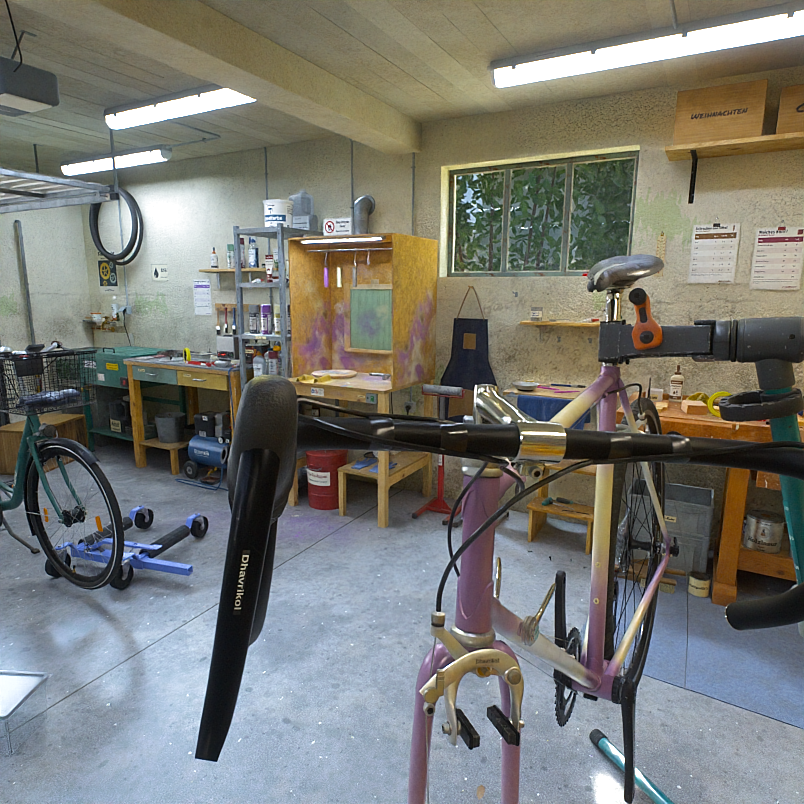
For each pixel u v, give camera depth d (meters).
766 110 2.738
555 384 3.401
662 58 2.329
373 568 2.961
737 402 0.967
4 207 4.484
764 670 2.174
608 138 3.095
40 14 2.188
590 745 1.817
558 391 3.170
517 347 3.541
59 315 5.343
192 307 4.898
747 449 0.466
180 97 3.031
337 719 1.922
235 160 4.395
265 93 2.557
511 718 0.531
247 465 0.248
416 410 3.973
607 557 1.008
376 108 3.143
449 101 3.180
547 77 2.544
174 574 2.889
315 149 4.023
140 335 5.296
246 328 4.631
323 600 2.655
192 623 2.468
